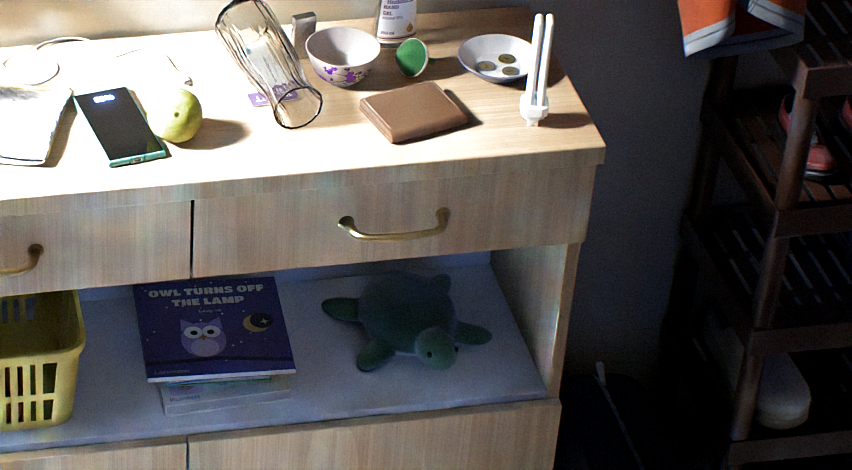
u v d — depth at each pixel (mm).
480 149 2903
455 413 3175
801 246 3392
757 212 3162
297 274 3391
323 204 2922
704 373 3477
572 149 2906
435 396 3189
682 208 3455
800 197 3139
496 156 2894
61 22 3102
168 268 2945
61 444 3120
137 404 3175
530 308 3244
